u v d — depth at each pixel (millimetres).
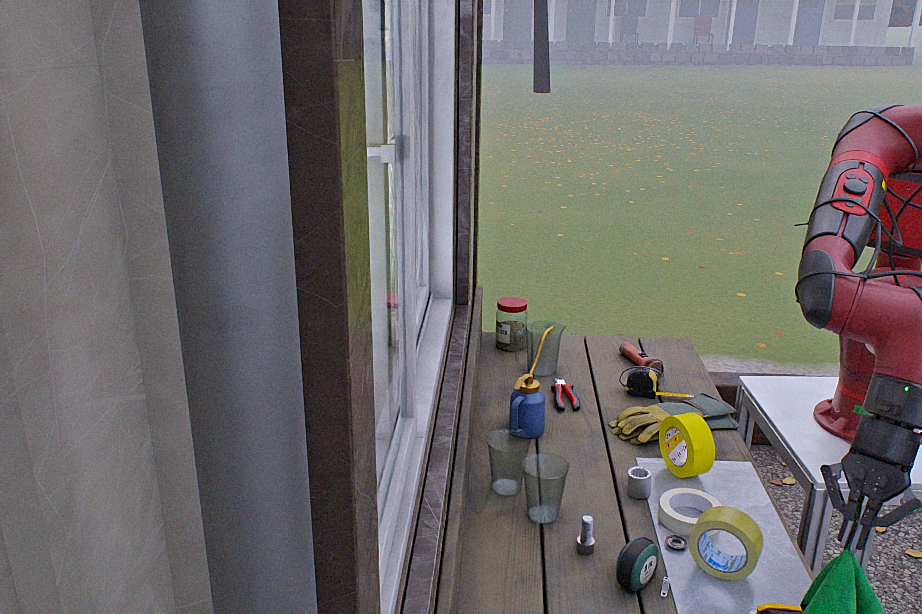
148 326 221
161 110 125
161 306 221
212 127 123
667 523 1471
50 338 178
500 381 2030
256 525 149
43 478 167
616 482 1620
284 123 132
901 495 1583
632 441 1754
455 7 1555
